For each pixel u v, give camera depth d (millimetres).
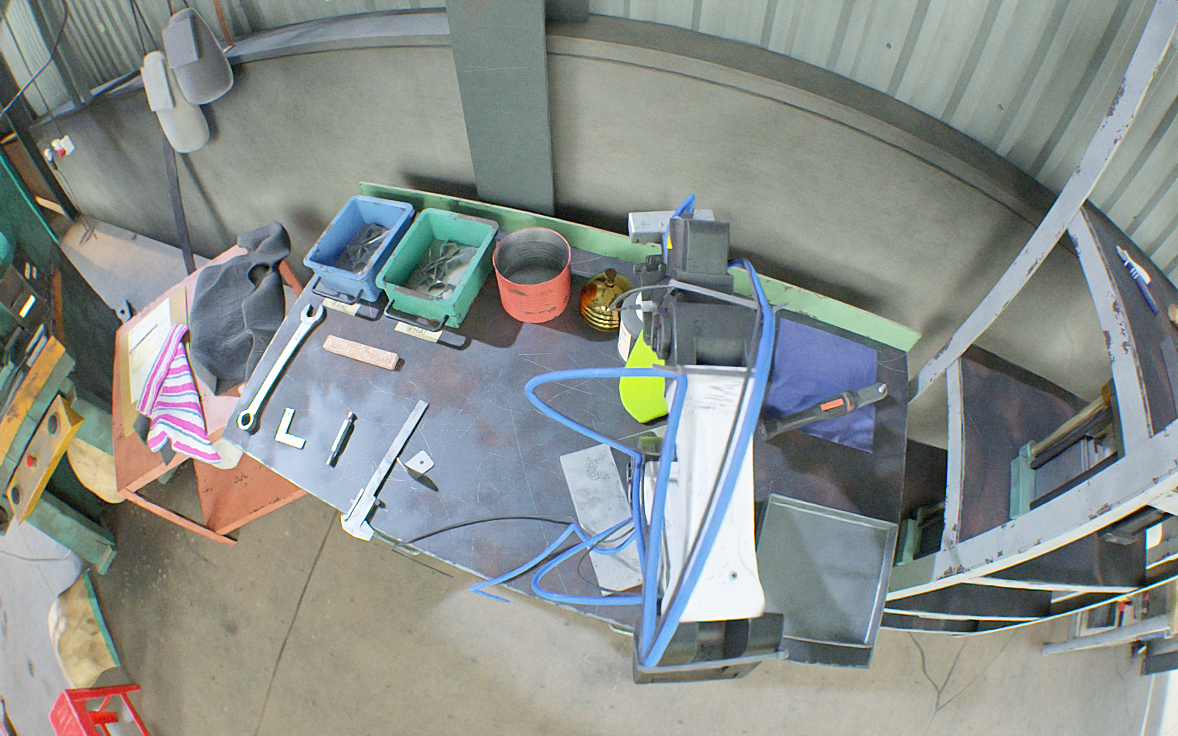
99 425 1093
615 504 679
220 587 1277
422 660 1227
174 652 1103
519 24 586
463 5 575
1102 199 502
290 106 994
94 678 852
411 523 680
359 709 1120
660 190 917
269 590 1298
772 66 665
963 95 571
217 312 1090
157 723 902
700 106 731
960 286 775
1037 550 349
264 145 1153
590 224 1062
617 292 807
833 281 931
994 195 578
